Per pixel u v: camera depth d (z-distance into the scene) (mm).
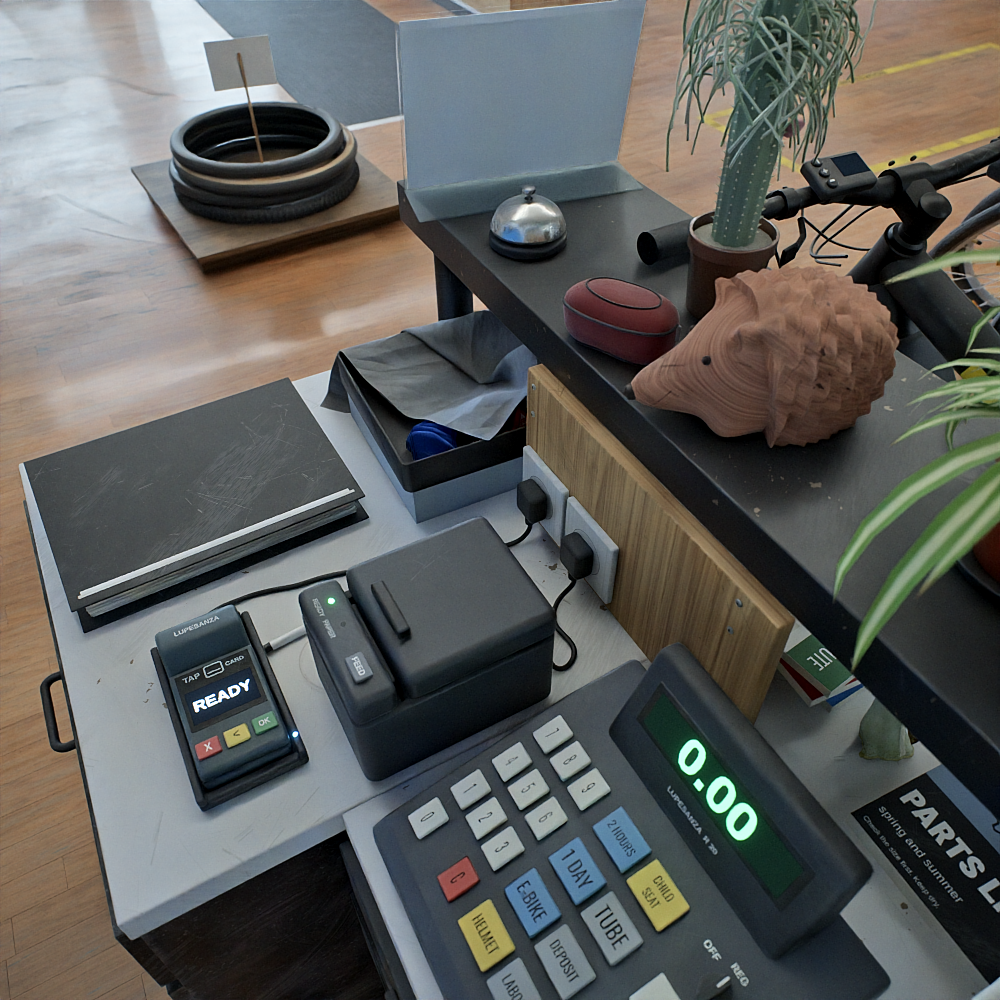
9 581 1921
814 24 647
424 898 646
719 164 3472
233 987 847
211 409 1036
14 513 2072
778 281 640
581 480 828
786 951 565
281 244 2949
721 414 668
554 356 822
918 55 4350
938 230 3064
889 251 1046
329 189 2997
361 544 948
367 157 3532
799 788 567
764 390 645
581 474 823
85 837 1507
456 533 776
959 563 580
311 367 2495
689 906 601
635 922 603
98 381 2447
